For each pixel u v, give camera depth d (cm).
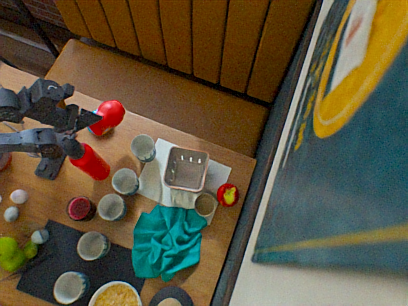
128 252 98.3
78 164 88.3
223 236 100.9
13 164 107.7
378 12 23.8
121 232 100.7
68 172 107.1
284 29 106.4
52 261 97.1
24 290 94.2
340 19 39.9
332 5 52.8
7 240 88.0
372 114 17.8
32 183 105.6
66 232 100.0
